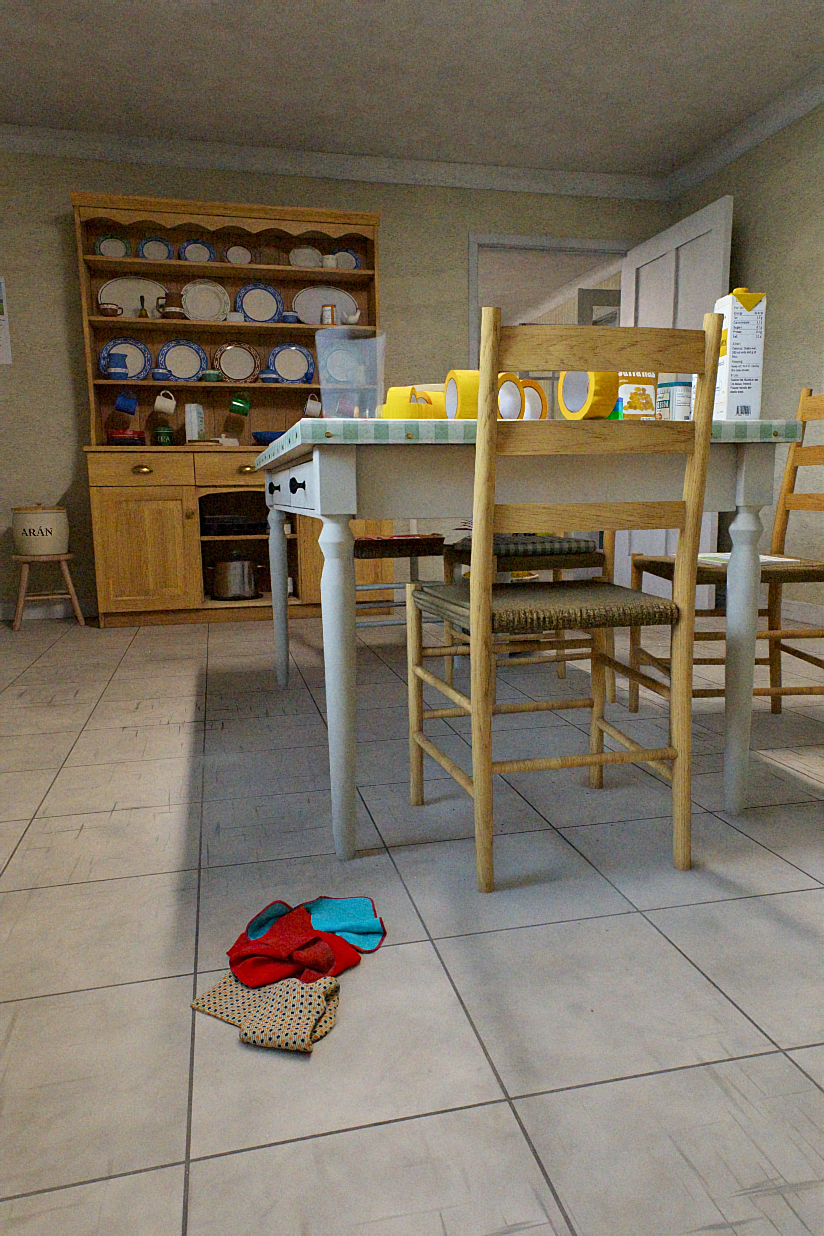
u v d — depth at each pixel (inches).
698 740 85.30
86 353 163.54
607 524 51.55
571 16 126.98
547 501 58.54
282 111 156.07
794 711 95.90
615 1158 32.48
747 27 131.35
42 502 174.72
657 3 124.29
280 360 179.67
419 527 193.80
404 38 132.05
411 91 149.04
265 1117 34.79
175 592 164.72
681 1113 34.74
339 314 180.62
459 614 55.19
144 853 60.32
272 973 44.07
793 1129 33.91
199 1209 30.52
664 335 49.32
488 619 51.61
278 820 65.91
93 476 158.13
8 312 168.49
